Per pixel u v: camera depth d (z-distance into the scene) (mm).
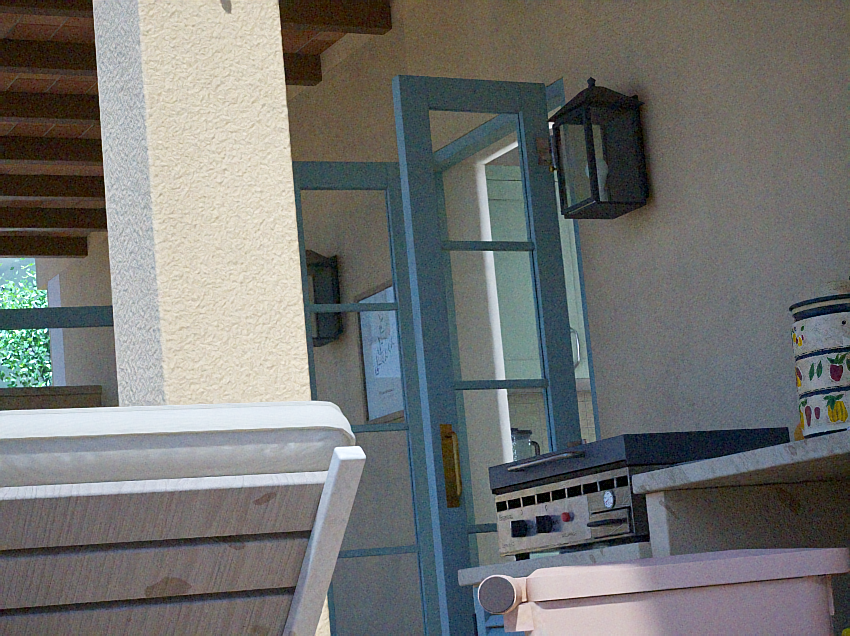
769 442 4388
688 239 4957
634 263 5186
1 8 5960
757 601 2223
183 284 2500
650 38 5106
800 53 4536
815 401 3651
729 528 4091
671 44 5018
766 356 4666
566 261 6998
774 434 4398
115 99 2638
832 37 4430
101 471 1659
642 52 5141
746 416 4740
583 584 2259
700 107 4903
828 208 4449
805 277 4527
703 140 4893
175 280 2497
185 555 1728
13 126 7632
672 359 5027
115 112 2639
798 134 4546
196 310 2501
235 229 2546
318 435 1739
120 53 2616
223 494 1704
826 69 4451
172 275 2496
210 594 1782
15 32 6496
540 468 4551
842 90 4400
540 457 4551
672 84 5015
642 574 2246
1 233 9461
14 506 1623
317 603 1801
